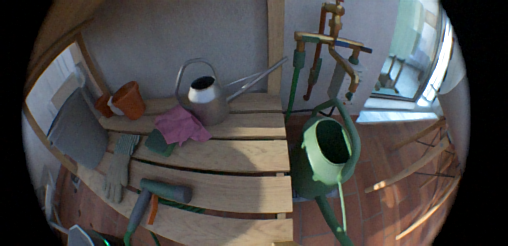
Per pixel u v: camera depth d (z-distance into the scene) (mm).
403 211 241
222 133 395
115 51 398
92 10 145
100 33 308
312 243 319
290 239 199
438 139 344
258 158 335
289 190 274
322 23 304
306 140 383
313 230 354
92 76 412
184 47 426
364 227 295
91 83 518
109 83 532
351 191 421
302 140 398
